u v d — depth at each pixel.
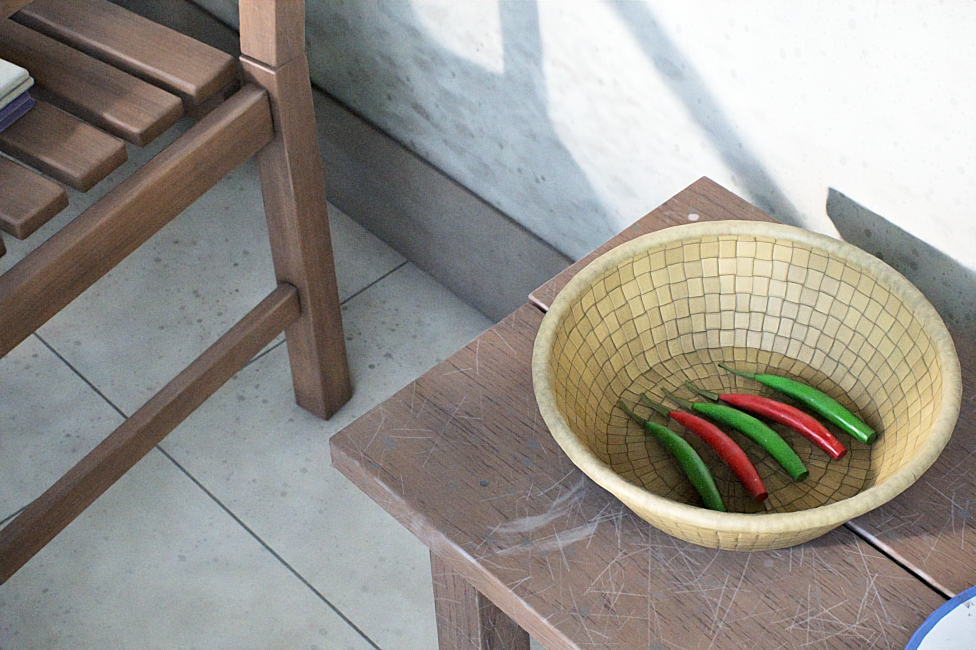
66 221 2.011
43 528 1.499
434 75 1.725
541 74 1.591
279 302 1.654
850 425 1.132
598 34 1.499
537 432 1.163
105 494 1.733
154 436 1.575
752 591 1.069
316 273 1.661
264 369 1.839
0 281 1.357
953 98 1.237
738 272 1.190
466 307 1.889
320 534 1.688
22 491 1.740
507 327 1.231
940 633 1.020
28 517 1.489
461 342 1.854
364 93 1.844
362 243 1.965
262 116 1.514
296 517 1.703
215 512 1.711
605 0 1.469
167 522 1.705
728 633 1.049
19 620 1.634
